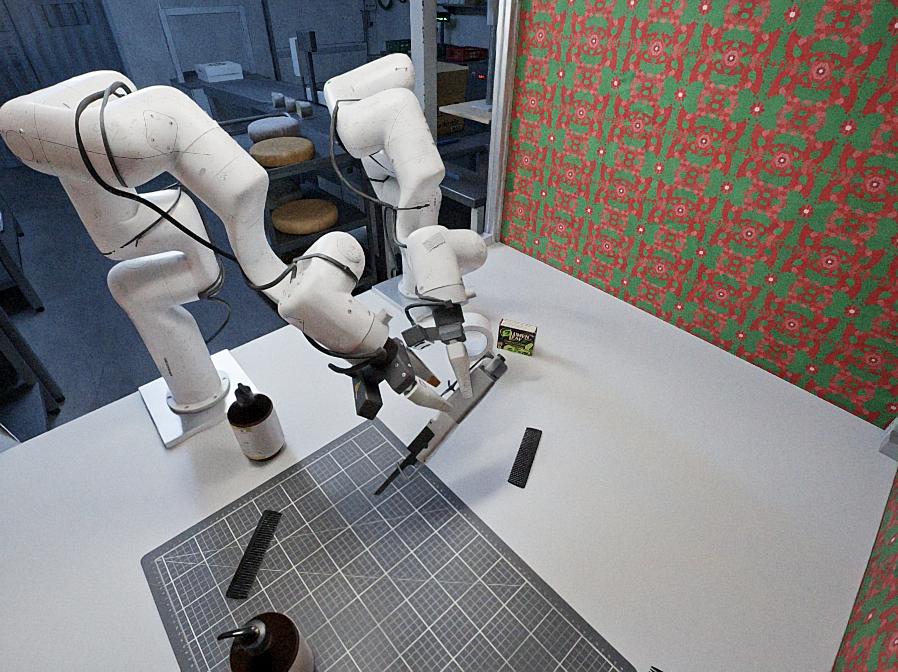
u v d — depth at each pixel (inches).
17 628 22.92
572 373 39.72
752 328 39.66
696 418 35.72
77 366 88.53
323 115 112.84
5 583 24.72
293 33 233.14
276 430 31.08
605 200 45.42
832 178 30.91
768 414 36.09
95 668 21.72
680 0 33.17
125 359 90.45
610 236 46.75
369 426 34.57
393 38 257.57
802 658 22.48
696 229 39.80
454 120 99.11
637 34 36.51
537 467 31.97
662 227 42.11
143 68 201.49
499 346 42.04
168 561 26.09
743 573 26.07
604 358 41.37
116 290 27.80
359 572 25.93
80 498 29.24
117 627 23.27
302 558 26.50
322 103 120.12
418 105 28.81
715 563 26.56
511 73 46.62
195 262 28.84
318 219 87.27
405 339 25.89
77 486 29.94
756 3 29.87
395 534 27.81
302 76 123.29
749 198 35.54
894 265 30.22
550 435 34.25
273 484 30.42
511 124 50.11
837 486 30.73
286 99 111.22
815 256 33.71
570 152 46.07
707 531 28.19
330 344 22.21
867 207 30.07
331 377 38.91
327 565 26.21
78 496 29.35
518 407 36.47
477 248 29.61
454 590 25.23
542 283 51.50
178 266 29.00
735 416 35.91
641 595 25.15
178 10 154.48
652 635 23.51
